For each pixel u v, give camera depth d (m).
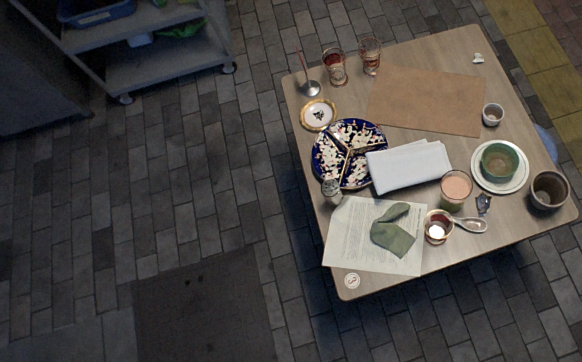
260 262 1.966
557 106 2.306
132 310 1.871
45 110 2.058
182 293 1.908
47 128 2.277
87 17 1.859
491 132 1.389
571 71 2.399
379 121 1.403
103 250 1.988
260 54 2.464
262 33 2.531
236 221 2.049
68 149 2.220
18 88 1.882
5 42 1.689
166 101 2.337
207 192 2.110
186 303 1.889
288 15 2.589
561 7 2.604
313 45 2.486
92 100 2.350
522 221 1.265
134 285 1.918
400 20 2.560
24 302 1.883
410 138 1.382
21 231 2.028
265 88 2.364
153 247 1.993
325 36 2.514
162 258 1.973
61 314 1.861
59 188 2.123
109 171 2.165
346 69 1.497
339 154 1.345
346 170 1.305
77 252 1.983
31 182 2.140
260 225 2.040
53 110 2.077
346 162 1.288
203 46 2.305
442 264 1.215
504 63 2.427
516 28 2.530
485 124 1.401
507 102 1.436
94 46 1.886
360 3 2.622
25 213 2.066
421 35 2.512
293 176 2.144
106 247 1.994
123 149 2.214
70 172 2.164
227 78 2.396
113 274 1.940
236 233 2.023
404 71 1.483
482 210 1.245
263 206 2.080
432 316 1.862
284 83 1.475
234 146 2.217
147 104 2.332
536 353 1.794
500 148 1.321
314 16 2.581
